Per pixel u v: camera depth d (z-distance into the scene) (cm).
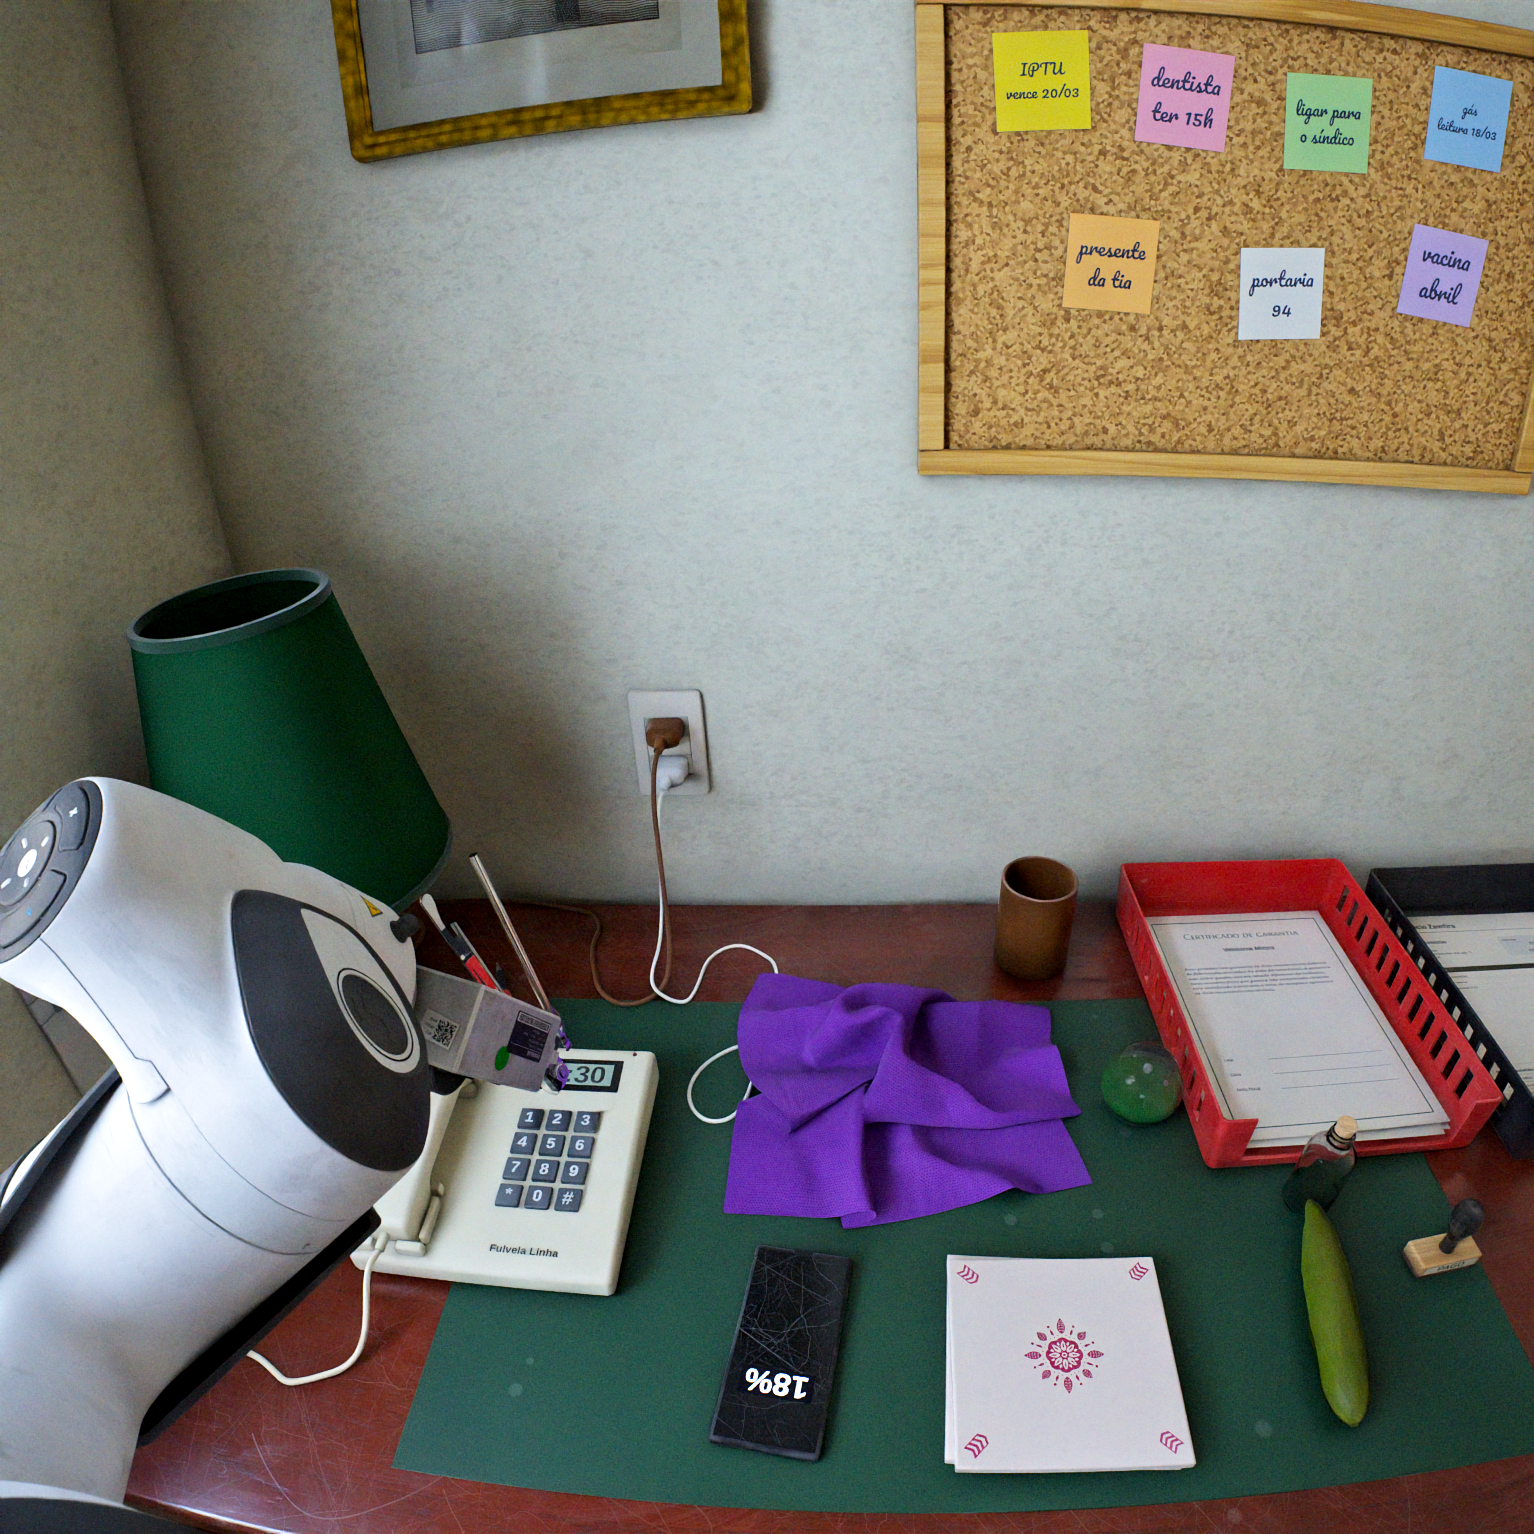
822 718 93.7
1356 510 78.4
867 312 73.8
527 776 99.6
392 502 84.7
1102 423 76.0
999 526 82.4
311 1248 27.3
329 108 66.6
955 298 71.8
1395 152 61.7
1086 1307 58.6
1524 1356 51.2
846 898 105.1
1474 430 72.4
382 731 71.8
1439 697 87.1
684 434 80.2
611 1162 69.9
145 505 75.1
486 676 93.7
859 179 68.3
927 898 104.4
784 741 95.3
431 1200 66.1
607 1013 89.1
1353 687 87.4
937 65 62.0
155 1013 25.2
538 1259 63.1
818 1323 59.9
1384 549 80.0
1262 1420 51.2
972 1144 73.2
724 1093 79.8
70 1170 24.7
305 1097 25.4
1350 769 92.2
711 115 65.3
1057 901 84.6
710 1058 83.1
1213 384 73.3
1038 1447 50.6
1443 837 95.6
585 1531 48.8
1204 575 83.1
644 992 91.5
